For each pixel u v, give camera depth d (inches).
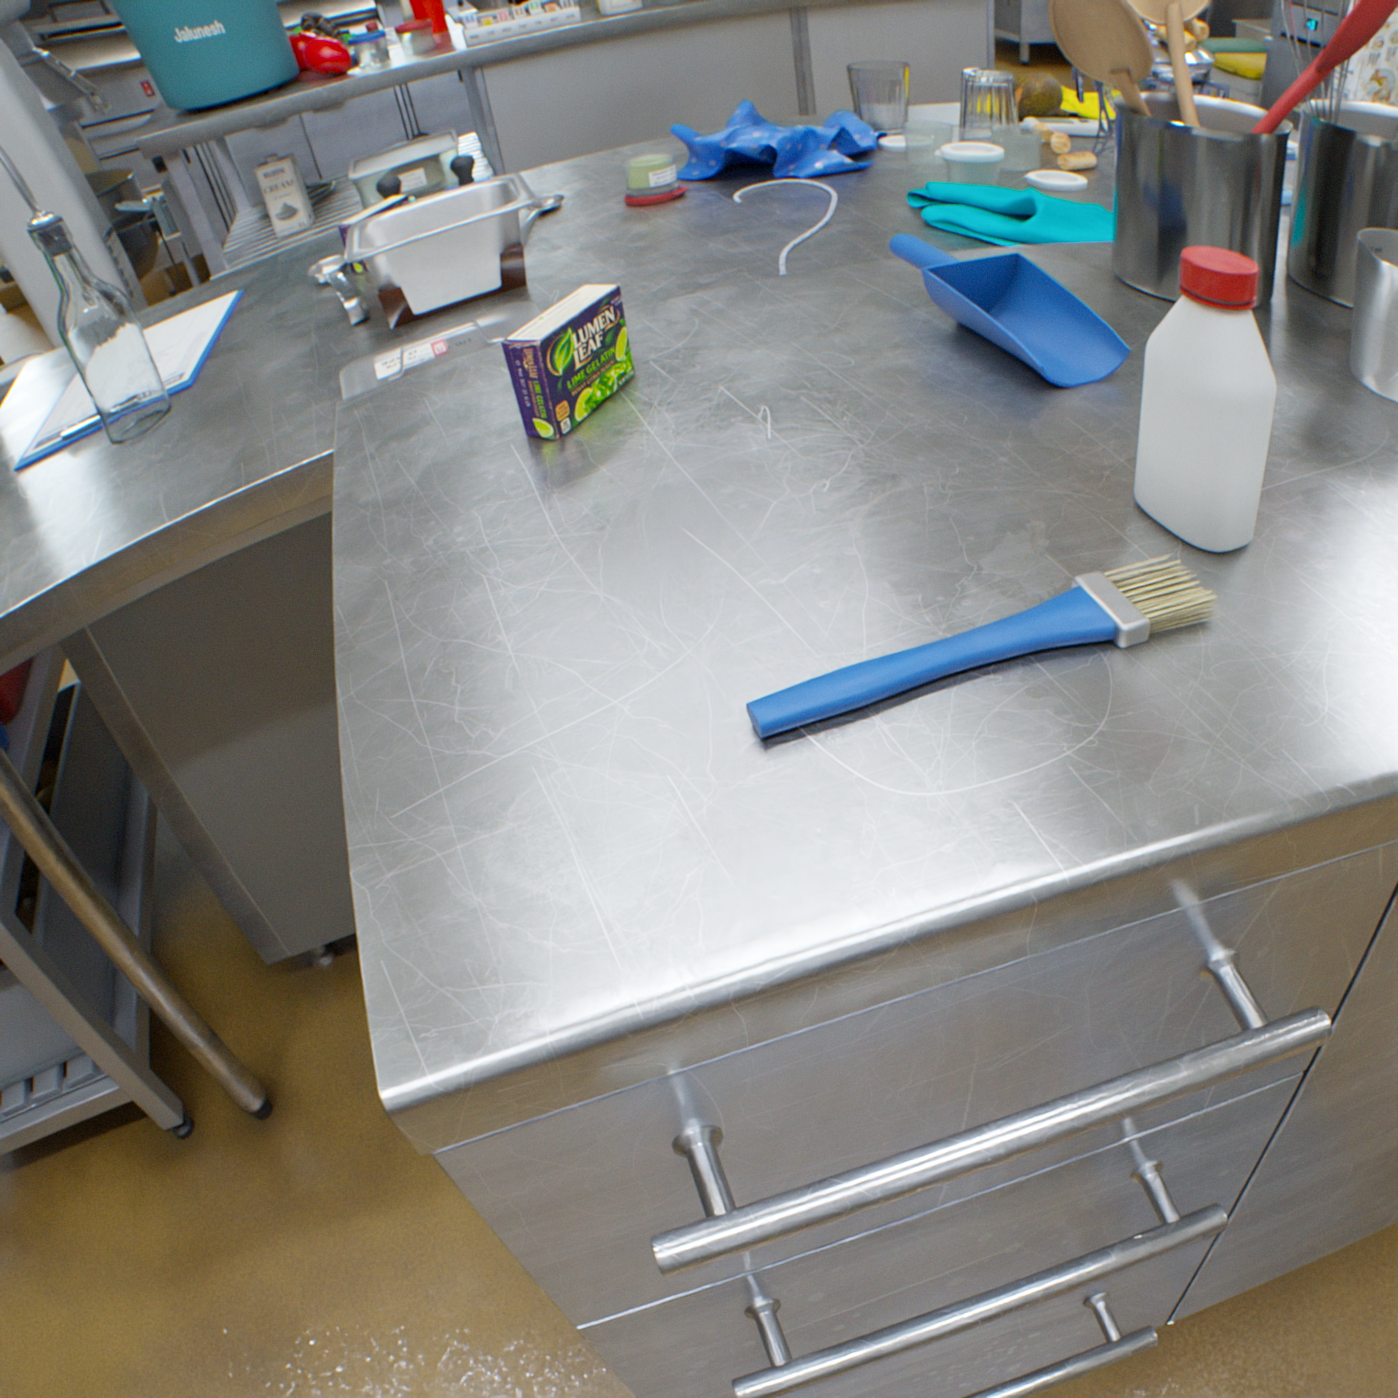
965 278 25.36
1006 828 17.52
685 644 20.10
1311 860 18.67
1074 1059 21.87
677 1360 28.26
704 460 23.32
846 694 18.56
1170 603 19.34
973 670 19.31
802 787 18.17
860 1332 31.01
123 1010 53.49
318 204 86.57
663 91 78.49
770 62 78.49
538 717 19.42
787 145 38.46
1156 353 18.25
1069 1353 41.32
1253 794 17.65
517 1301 51.57
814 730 18.78
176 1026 48.71
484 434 24.99
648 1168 19.90
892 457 22.92
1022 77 42.80
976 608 20.14
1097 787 17.85
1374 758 17.96
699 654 19.93
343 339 34.68
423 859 17.99
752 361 25.79
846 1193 18.63
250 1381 49.96
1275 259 26.16
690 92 79.36
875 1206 18.85
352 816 18.63
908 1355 34.34
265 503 29.93
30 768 45.73
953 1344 35.01
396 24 116.80
